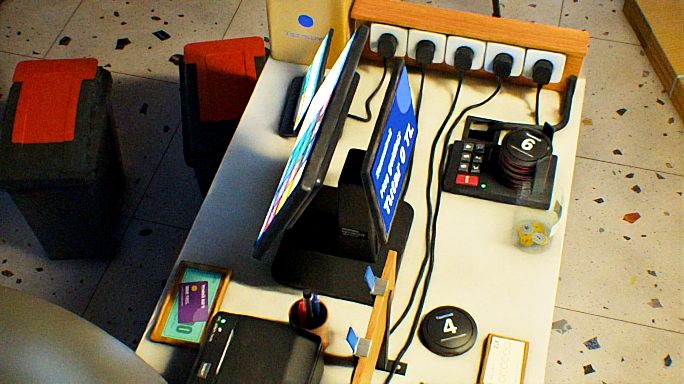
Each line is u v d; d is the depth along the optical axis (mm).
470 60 1919
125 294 2767
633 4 3445
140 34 3489
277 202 1510
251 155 1909
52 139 2506
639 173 3040
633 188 3001
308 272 1706
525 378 1587
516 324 1653
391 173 1504
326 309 1571
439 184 1848
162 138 3158
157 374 421
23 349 348
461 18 1924
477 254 1749
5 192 3017
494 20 1919
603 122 3184
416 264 1736
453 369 1599
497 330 1646
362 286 1685
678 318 2697
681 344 2643
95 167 2497
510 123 1928
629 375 2584
